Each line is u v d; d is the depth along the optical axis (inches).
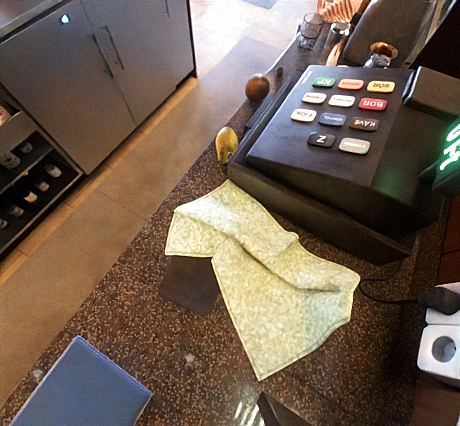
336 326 14.58
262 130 21.26
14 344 47.92
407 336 17.28
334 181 15.76
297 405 16.14
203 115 76.99
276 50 93.52
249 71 87.38
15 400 15.69
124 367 16.73
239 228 19.79
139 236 20.95
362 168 15.46
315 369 17.08
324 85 21.07
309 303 17.91
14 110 40.46
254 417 15.78
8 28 34.88
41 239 57.52
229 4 107.30
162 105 78.39
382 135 16.61
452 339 12.65
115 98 57.11
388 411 15.53
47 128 46.33
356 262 20.59
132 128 67.21
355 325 18.42
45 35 38.88
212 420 15.64
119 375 16.24
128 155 69.19
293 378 16.81
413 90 17.63
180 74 75.84
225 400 16.12
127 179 65.66
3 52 35.16
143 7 52.11
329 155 16.69
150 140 71.84
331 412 16.04
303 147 17.68
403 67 32.64
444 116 17.12
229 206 22.32
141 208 62.01
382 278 19.81
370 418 15.97
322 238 21.45
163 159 68.95
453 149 12.52
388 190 14.53
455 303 12.83
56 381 15.97
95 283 53.57
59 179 59.60
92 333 17.57
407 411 14.27
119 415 15.32
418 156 15.77
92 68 48.55
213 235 20.39
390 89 18.82
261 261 19.30
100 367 16.40
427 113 17.56
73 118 50.09
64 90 45.75
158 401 15.97
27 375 16.33
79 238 57.96
